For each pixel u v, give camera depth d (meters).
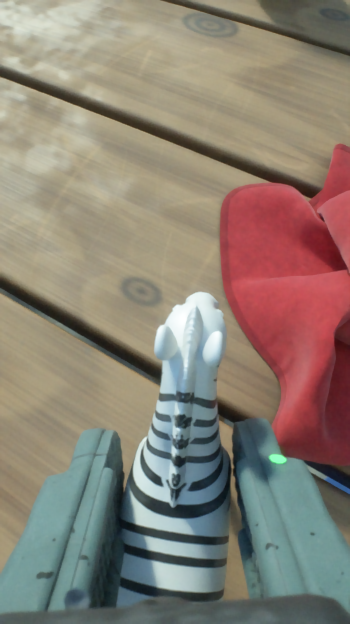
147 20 0.327
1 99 0.292
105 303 0.217
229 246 0.227
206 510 0.106
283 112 0.273
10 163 0.264
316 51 0.301
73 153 0.265
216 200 0.243
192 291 0.218
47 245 0.235
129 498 0.111
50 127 0.277
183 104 0.281
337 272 0.196
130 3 0.339
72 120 0.279
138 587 0.098
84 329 0.223
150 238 0.234
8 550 0.169
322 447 0.162
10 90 0.296
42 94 0.292
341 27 0.313
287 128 0.267
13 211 0.246
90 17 0.332
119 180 0.253
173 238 0.233
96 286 0.222
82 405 0.194
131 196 0.247
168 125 0.272
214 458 0.110
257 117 0.272
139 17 0.329
